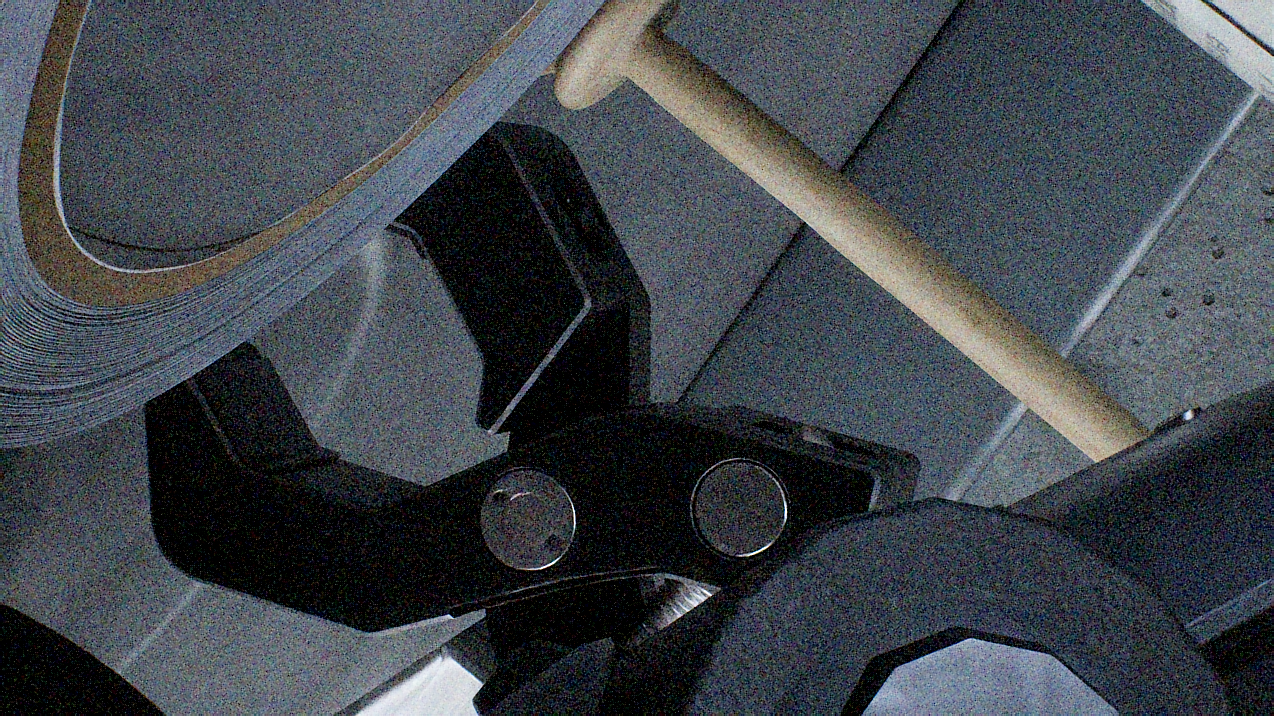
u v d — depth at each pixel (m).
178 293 0.222
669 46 0.356
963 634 0.109
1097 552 0.113
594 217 0.379
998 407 0.659
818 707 0.106
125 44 0.236
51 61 0.177
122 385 0.225
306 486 0.370
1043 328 0.652
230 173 0.231
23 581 0.402
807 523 0.355
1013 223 0.650
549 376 0.367
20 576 0.400
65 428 0.221
